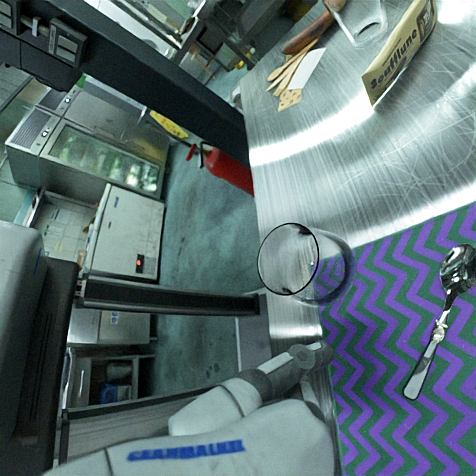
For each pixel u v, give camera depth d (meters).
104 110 2.576
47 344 0.337
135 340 1.917
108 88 3.075
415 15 0.167
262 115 0.439
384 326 0.180
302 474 0.051
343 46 0.301
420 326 0.156
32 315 0.308
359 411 0.171
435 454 0.116
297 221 0.302
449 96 0.171
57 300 0.379
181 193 2.548
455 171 0.161
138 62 0.500
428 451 0.120
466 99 0.158
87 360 1.602
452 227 0.154
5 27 0.339
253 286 1.263
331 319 0.224
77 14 0.386
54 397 0.312
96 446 0.341
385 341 0.175
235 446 0.053
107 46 0.449
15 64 0.435
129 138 2.741
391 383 0.159
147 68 0.519
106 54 0.466
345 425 0.175
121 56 0.478
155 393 1.881
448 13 0.176
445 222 0.159
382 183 0.217
